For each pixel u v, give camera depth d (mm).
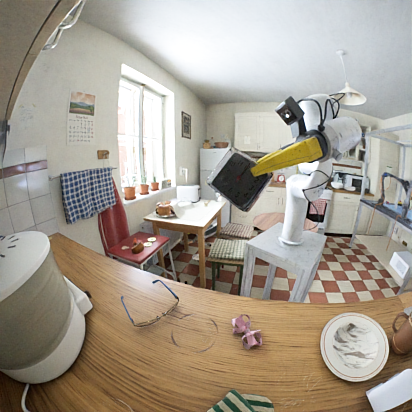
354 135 227
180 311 351
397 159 1599
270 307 354
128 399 118
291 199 647
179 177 2275
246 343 262
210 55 1291
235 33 909
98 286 396
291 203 647
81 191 827
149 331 284
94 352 194
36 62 294
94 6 303
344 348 182
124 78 1182
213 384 175
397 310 195
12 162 391
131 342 247
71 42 433
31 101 398
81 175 816
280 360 210
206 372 201
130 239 1240
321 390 116
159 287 431
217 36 965
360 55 661
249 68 1532
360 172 2379
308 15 487
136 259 973
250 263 716
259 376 184
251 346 242
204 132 3042
